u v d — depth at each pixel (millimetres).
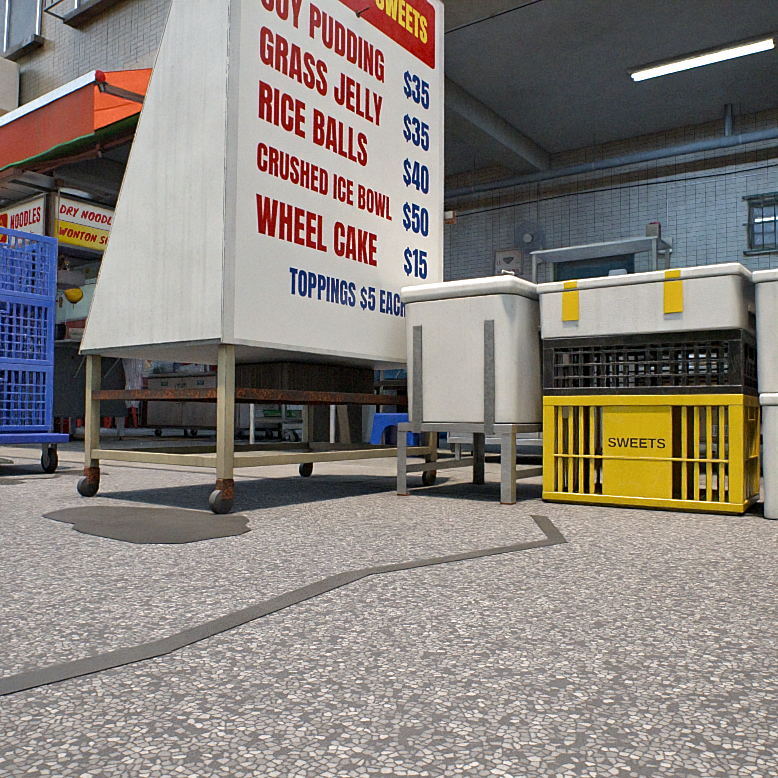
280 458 1883
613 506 1924
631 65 6283
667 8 5372
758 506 1947
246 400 2554
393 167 2294
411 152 2379
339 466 3416
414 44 2401
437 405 2122
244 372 2384
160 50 1891
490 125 7241
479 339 2041
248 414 7169
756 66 6236
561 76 6519
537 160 8171
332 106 2049
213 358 2188
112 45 6954
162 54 1885
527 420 2080
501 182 8423
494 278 2017
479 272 8991
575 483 2220
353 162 2126
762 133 6806
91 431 2059
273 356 2098
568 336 2001
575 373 2229
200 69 1792
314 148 1985
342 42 2089
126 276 1944
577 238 8261
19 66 7908
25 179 5814
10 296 2845
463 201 9152
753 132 6861
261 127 1820
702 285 1783
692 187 7535
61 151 7245
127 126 6607
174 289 1822
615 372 1925
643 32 5727
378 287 2221
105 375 6321
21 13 8034
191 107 1807
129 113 6307
